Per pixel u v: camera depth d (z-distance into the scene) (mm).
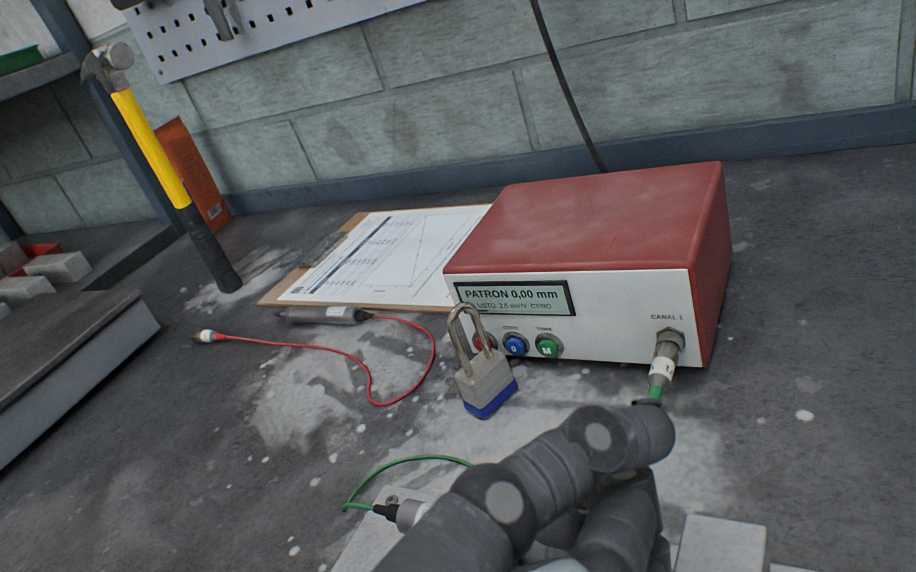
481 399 472
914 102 589
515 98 784
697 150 708
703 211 445
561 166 796
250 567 437
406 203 925
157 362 755
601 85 726
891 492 330
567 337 480
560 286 451
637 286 424
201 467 552
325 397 578
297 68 913
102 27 1049
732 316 488
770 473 365
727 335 472
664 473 389
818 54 609
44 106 1263
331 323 684
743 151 685
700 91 681
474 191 876
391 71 843
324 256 836
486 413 477
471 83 800
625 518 201
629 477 228
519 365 523
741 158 691
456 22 762
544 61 743
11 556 535
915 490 327
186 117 1084
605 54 704
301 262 831
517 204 558
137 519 521
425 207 887
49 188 1447
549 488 195
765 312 479
